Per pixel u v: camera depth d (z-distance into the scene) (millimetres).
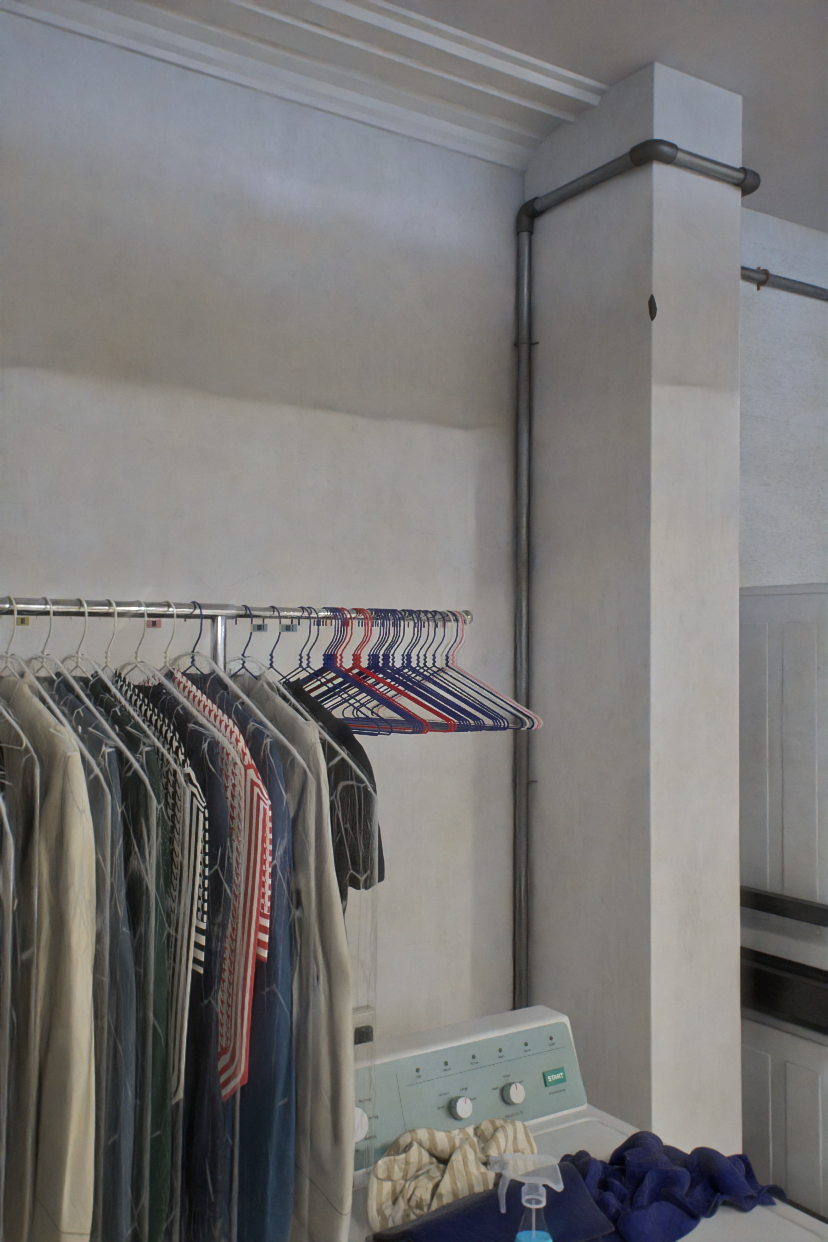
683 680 2403
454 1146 1783
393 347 2513
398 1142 1780
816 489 3301
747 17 2221
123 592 2168
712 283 2467
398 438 2517
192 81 2262
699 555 2435
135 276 2190
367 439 2473
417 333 2549
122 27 2153
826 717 2475
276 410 2352
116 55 2178
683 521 2410
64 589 2106
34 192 2088
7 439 2054
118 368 2169
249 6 2135
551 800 2602
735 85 2482
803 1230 1758
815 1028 2511
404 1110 2000
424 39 2258
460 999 2590
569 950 2545
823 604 2485
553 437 2617
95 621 2137
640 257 2397
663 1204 1760
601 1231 1624
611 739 2443
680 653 2400
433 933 2551
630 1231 1701
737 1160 1879
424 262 2562
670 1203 1793
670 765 2379
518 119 2585
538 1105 2145
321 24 2210
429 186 2572
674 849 2381
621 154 2451
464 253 2624
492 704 2652
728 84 2477
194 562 2248
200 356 2261
